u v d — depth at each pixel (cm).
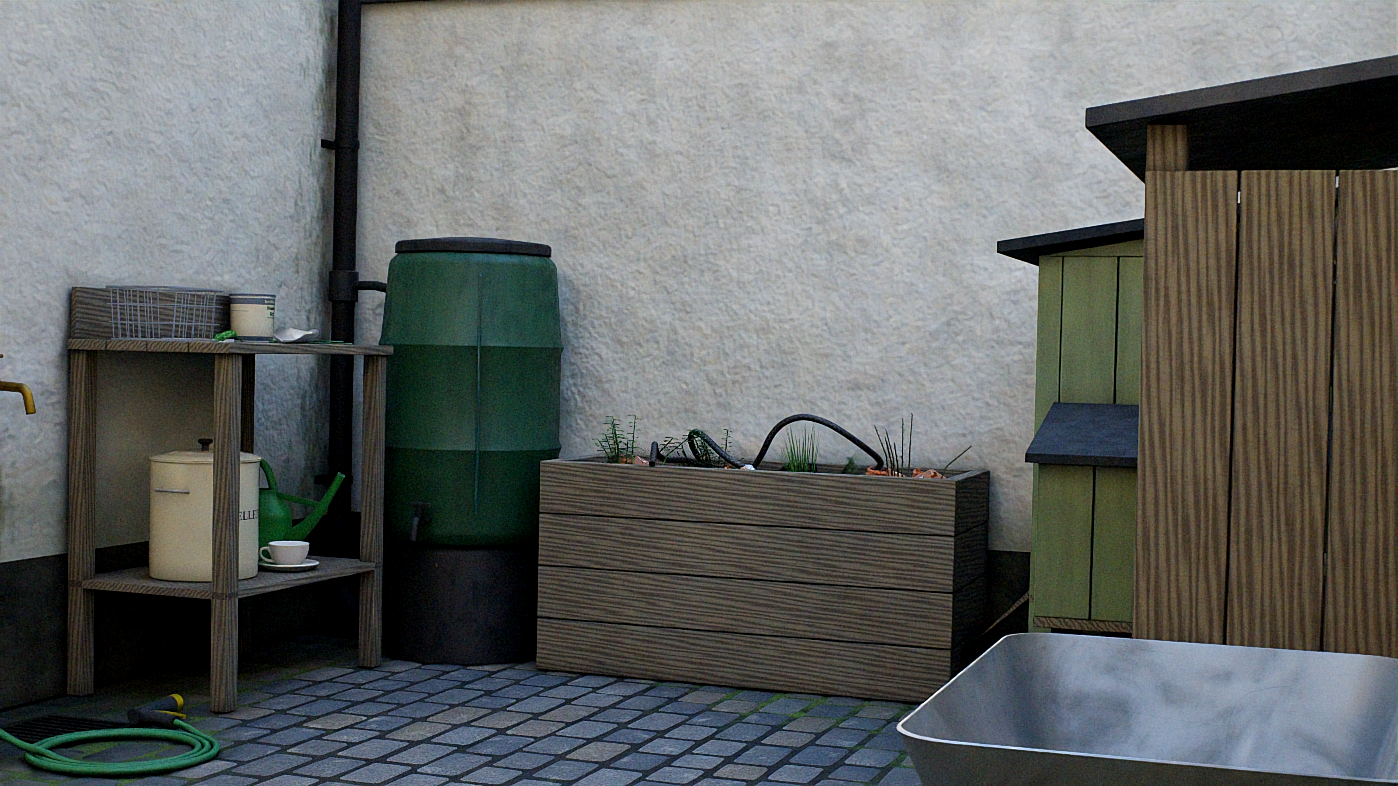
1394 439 212.9
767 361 507.0
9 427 408.7
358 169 550.6
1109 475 343.8
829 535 451.9
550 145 528.6
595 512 473.5
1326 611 215.9
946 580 442.0
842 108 498.4
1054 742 179.6
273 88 506.5
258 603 507.6
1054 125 478.6
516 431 485.5
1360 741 170.8
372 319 549.7
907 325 493.1
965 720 156.1
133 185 448.6
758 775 367.4
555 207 528.3
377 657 478.1
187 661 476.3
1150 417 222.7
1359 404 214.2
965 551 454.8
